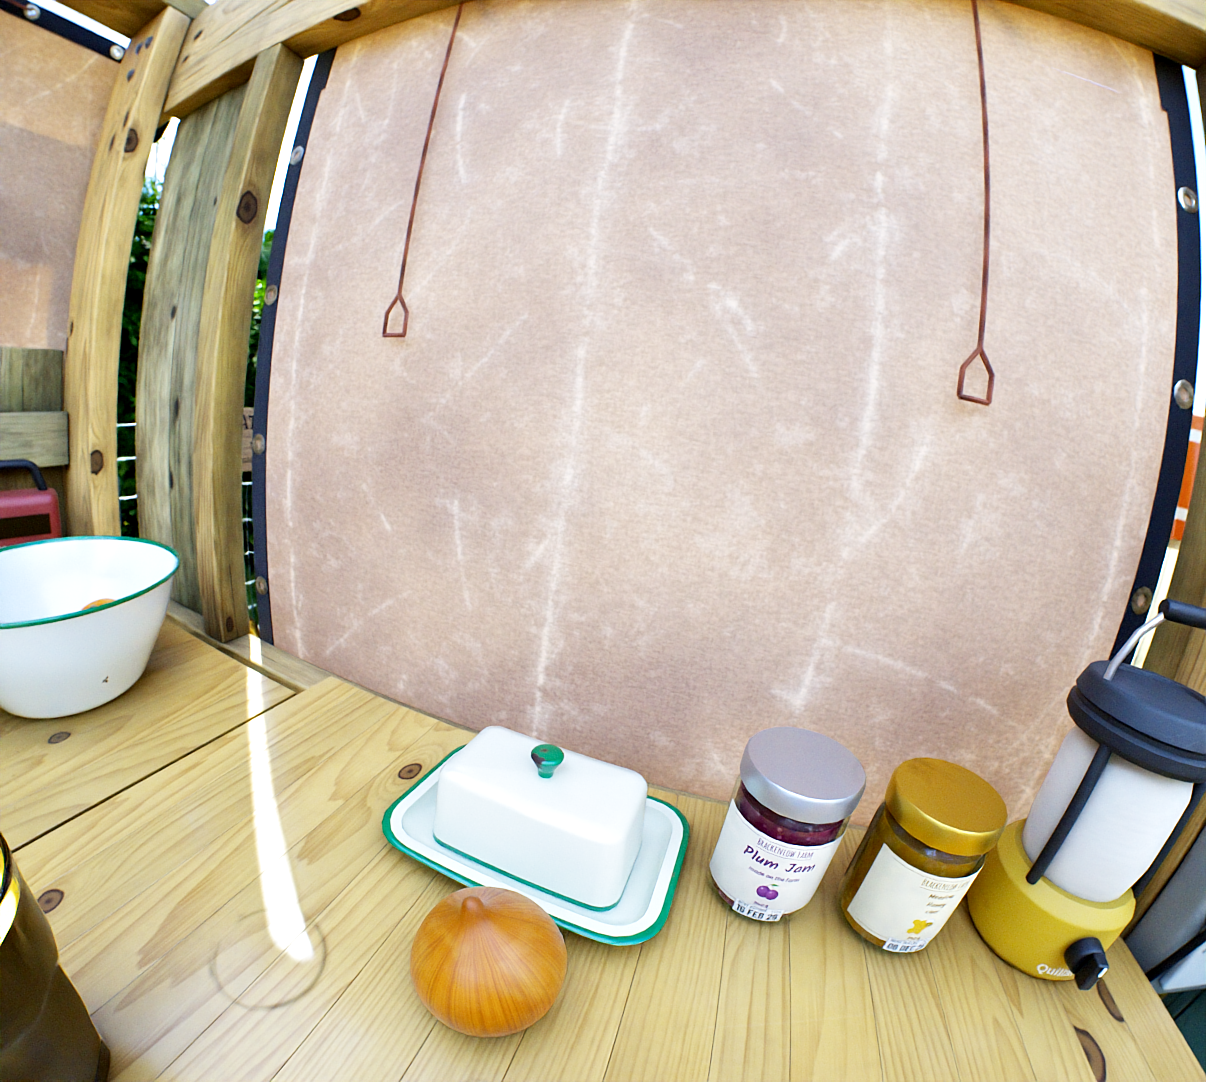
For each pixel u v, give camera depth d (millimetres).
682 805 345
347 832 266
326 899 213
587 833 238
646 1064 154
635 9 303
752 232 324
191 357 490
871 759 367
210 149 436
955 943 208
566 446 395
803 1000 185
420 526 450
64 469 556
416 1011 164
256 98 369
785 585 365
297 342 460
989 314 283
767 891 230
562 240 365
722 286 338
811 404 336
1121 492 270
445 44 354
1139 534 268
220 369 446
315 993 158
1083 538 287
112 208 420
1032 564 304
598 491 394
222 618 506
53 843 166
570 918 222
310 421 470
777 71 287
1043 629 308
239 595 529
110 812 207
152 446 546
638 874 272
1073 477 283
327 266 433
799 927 234
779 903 230
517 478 412
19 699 223
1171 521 255
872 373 319
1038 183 246
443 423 424
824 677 368
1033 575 305
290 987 156
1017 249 265
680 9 293
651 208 340
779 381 340
